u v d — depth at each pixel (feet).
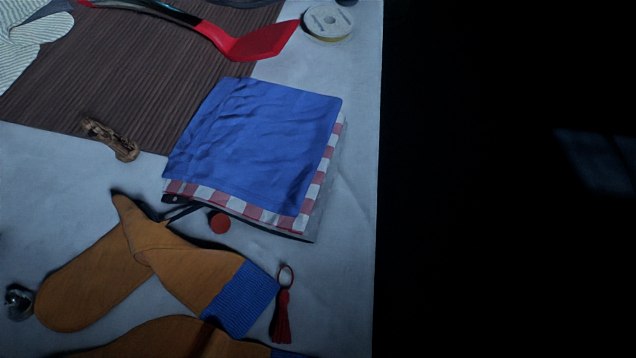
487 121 5.041
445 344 3.489
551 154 4.792
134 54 1.507
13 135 1.279
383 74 5.428
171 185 1.182
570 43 6.066
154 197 1.181
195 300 1.011
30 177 1.195
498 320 3.633
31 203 1.146
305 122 1.307
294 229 1.098
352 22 1.638
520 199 4.398
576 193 4.488
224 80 1.430
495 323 3.616
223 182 1.140
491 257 3.983
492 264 3.941
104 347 0.939
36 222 1.114
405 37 5.917
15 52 1.456
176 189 1.164
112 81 1.420
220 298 1.018
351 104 1.443
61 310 0.963
